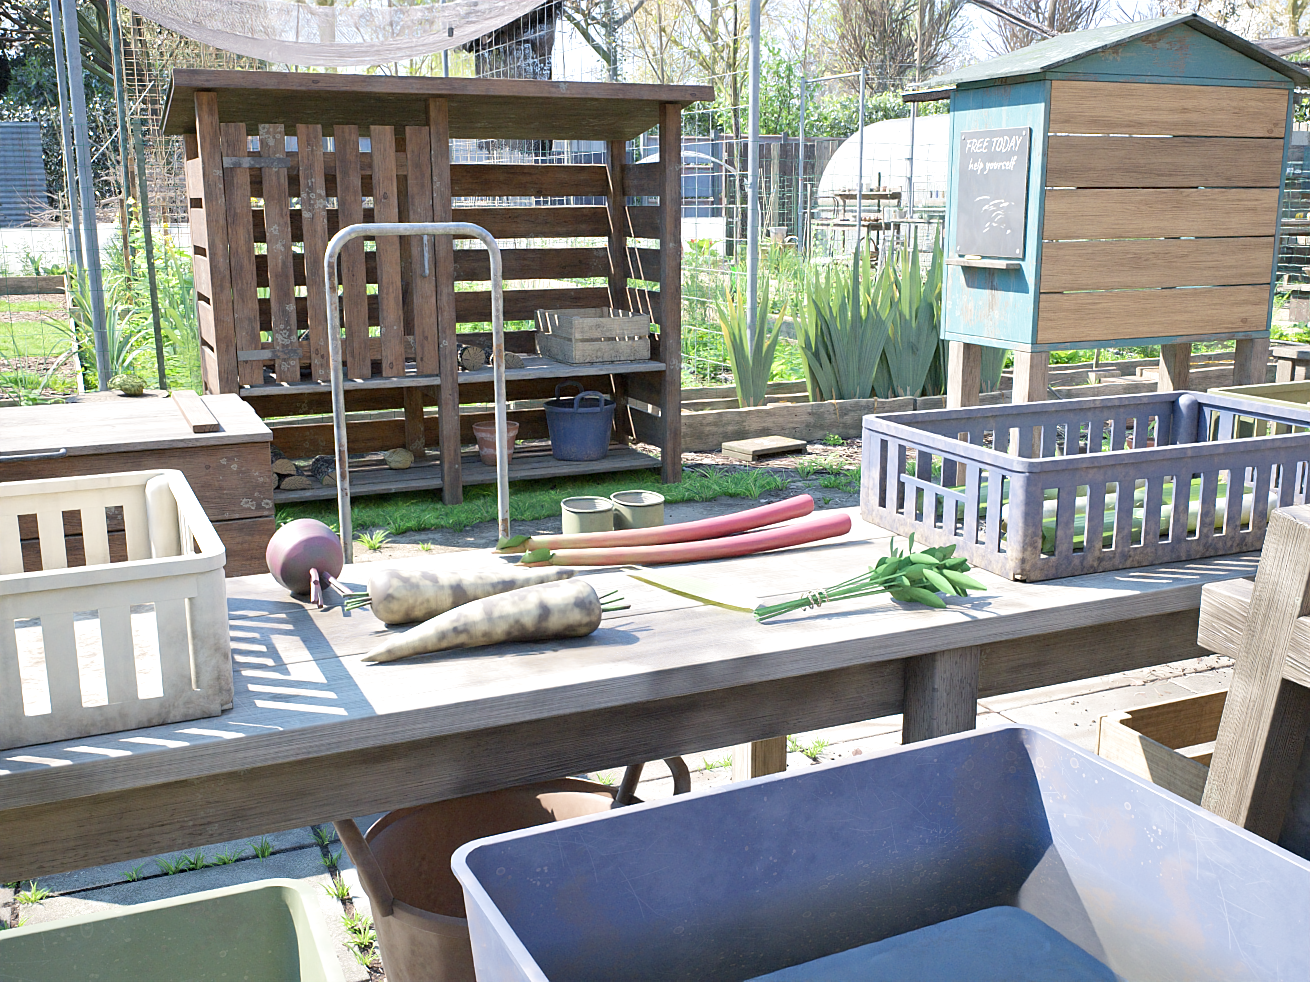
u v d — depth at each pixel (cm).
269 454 232.0
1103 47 299.3
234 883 206.8
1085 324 318.2
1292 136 1383.6
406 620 114.7
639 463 483.6
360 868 113.9
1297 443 137.0
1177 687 287.3
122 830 96.1
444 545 408.7
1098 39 312.5
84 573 89.1
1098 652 132.0
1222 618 113.4
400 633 113.4
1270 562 108.1
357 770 102.6
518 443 561.7
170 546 121.1
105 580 89.7
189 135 442.6
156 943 76.3
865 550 139.3
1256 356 343.3
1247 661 111.2
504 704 99.7
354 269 424.8
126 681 92.0
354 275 425.2
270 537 234.8
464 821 138.8
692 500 469.9
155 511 120.1
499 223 497.9
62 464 218.5
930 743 98.5
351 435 490.8
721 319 565.6
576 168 505.9
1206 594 114.7
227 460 229.2
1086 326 318.4
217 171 401.9
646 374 496.0
